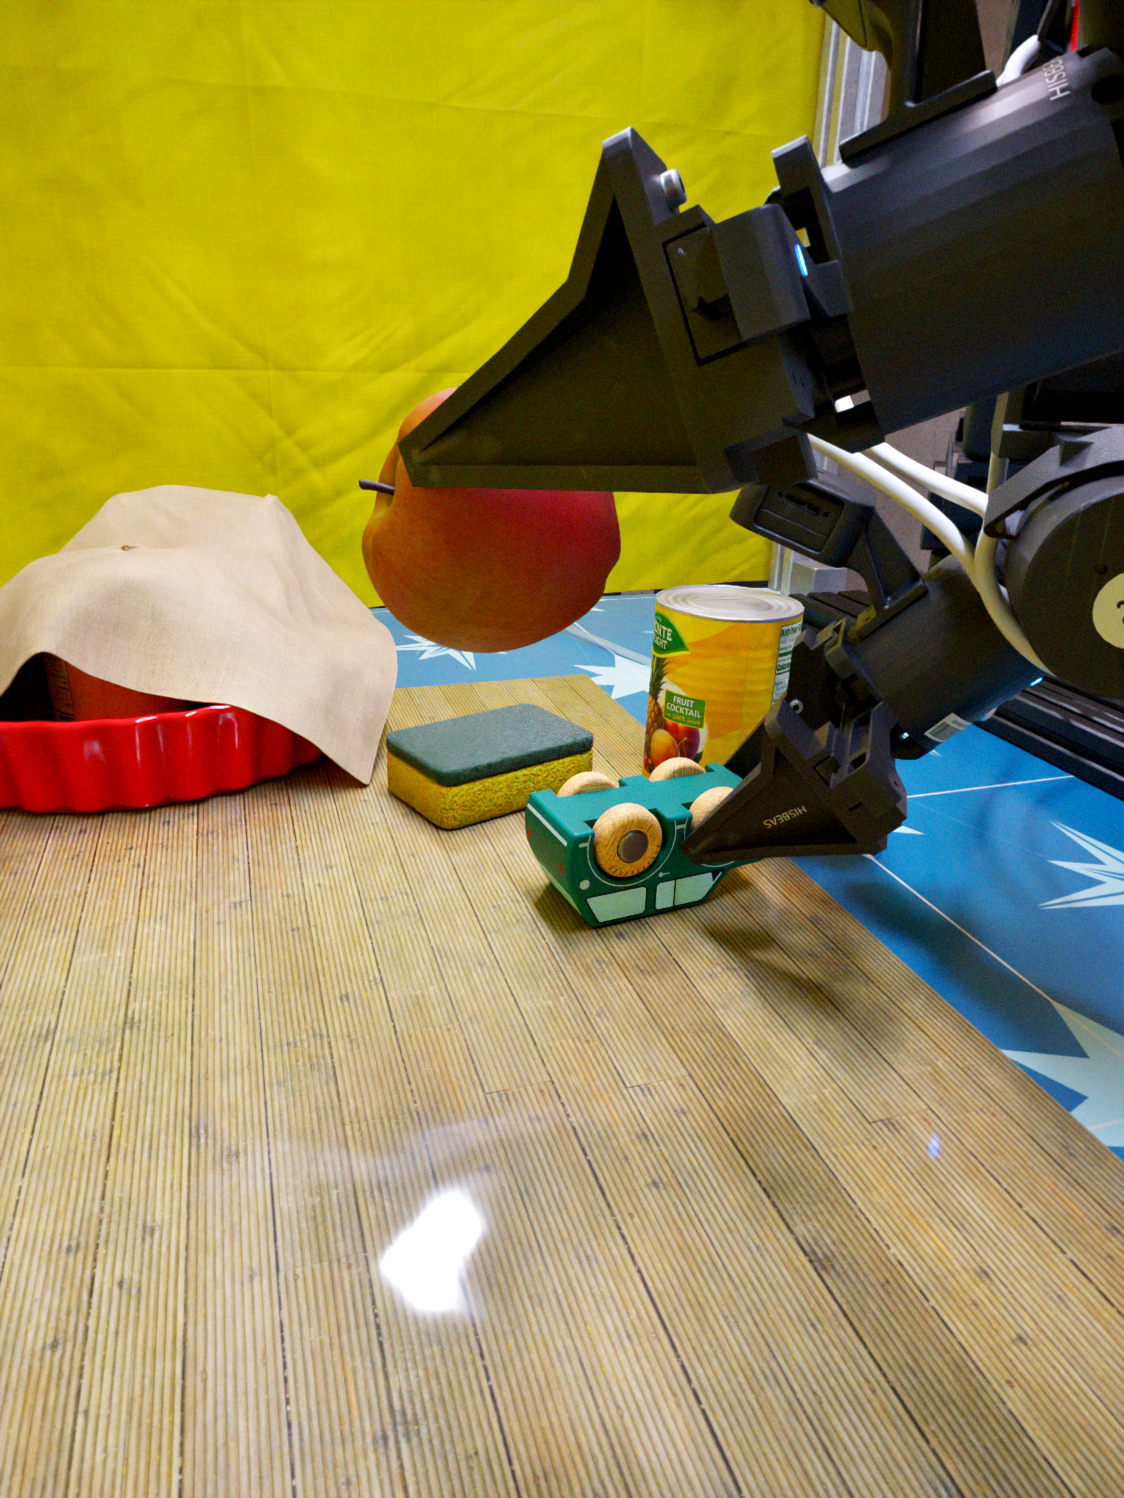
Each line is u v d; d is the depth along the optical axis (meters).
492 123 0.812
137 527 0.635
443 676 0.723
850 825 0.350
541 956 0.395
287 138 0.761
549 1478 0.213
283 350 0.816
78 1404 0.226
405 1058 0.337
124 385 0.792
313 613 0.608
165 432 0.810
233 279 0.796
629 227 0.166
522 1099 0.320
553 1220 0.276
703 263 0.151
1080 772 0.573
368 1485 0.211
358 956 0.392
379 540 0.243
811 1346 0.243
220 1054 0.337
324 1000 0.365
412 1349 0.240
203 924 0.411
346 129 0.768
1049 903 0.443
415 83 0.779
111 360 0.784
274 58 0.742
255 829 0.491
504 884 0.447
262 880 0.445
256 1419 0.223
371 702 0.559
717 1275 0.261
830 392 0.222
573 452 0.210
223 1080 0.325
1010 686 0.365
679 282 0.166
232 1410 0.225
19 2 0.693
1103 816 0.529
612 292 0.196
